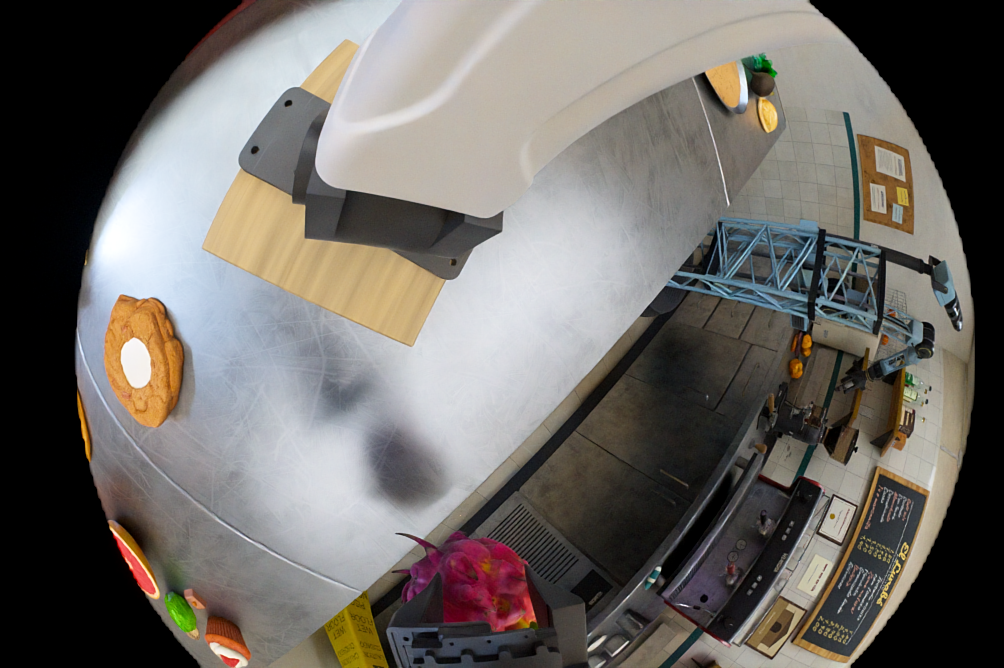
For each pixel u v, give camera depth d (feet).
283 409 0.732
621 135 1.139
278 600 0.788
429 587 0.610
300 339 0.724
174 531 0.507
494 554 0.799
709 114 1.489
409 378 0.940
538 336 1.179
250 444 0.685
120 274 0.323
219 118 0.399
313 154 0.276
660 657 3.432
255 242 0.549
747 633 3.005
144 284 0.398
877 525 2.643
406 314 0.825
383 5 0.502
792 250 3.249
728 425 4.164
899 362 4.040
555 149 0.222
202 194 0.453
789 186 5.300
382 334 0.805
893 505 2.585
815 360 5.493
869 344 4.384
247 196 0.502
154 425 0.431
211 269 0.530
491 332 1.062
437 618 0.562
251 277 0.605
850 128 2.976
